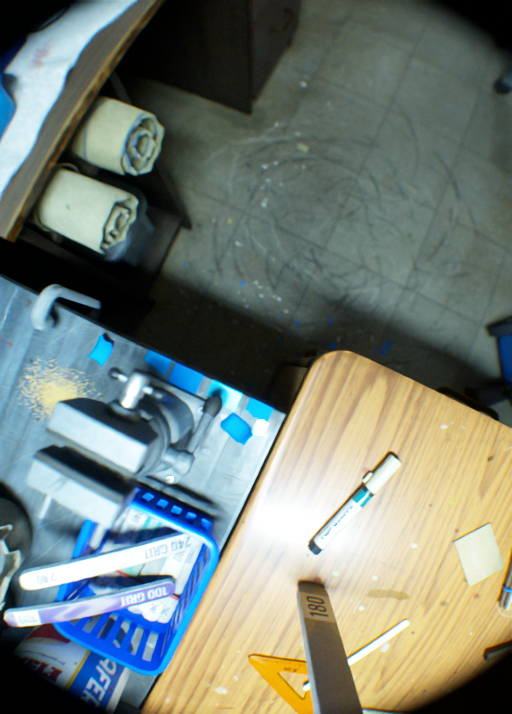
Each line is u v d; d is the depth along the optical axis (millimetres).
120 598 299
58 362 352
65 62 405
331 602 336
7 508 324
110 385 351
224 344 1144
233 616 335
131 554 297
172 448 292
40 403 351
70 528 346
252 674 333
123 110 486
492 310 1145
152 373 351
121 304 1149
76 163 573
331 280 1150
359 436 342
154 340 1145
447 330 1143
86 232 485
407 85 1177
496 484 340
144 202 859
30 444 349
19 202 410
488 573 333
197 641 334
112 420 213
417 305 1147
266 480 341
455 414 342
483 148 1167
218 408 317
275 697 331
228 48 897
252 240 1156
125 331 1146
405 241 1155
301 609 290
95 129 484
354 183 1162
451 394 437
